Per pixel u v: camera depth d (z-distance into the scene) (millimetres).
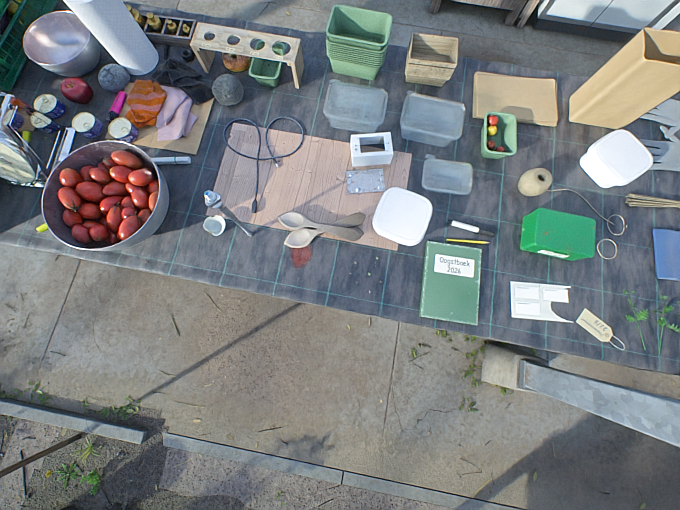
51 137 869
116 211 782
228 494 1399
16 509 1384
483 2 1866
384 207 807
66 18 936
